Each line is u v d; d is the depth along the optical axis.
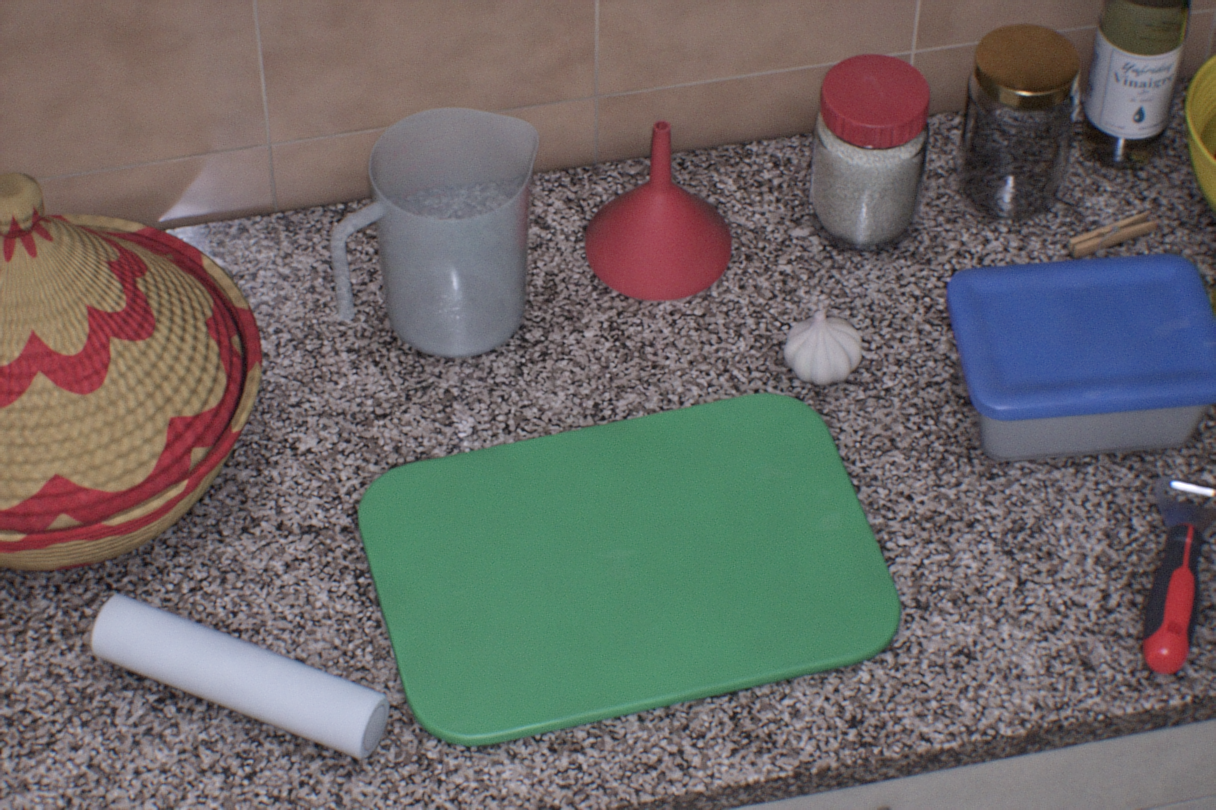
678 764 1.902
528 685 1.932
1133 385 2.015
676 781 1.893
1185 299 2.070
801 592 1.981
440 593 1.983
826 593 1.980
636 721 1.925
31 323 1.910
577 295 2.181
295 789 1.891
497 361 2.138
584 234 2.224
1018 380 2.024
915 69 2.151
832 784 1.913
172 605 1.992
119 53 2.100
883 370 2.129
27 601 1.995
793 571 1.993
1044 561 2.010
